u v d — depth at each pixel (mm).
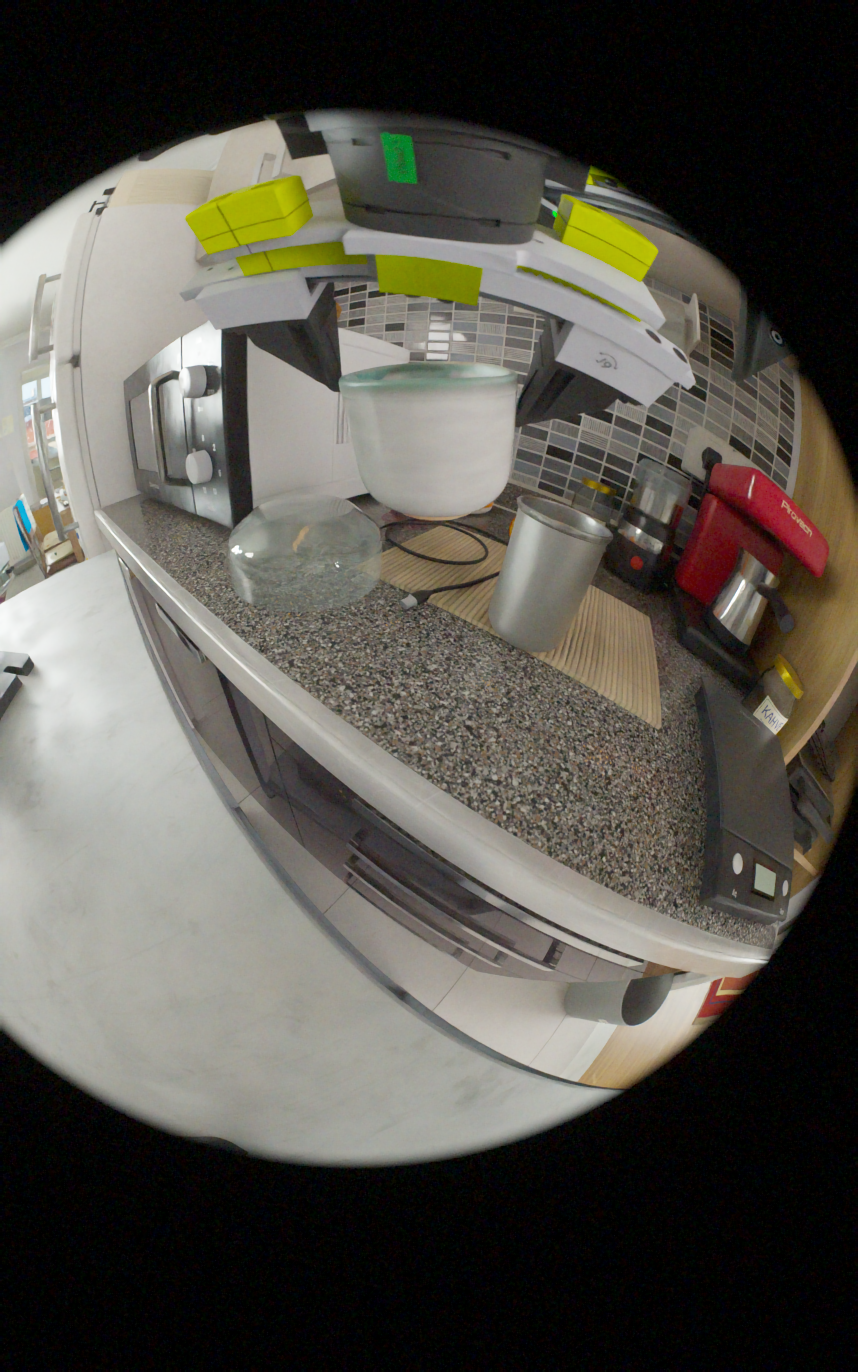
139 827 111
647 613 304
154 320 382
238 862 108
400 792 146
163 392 317
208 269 63
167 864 101
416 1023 57
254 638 228
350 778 174
